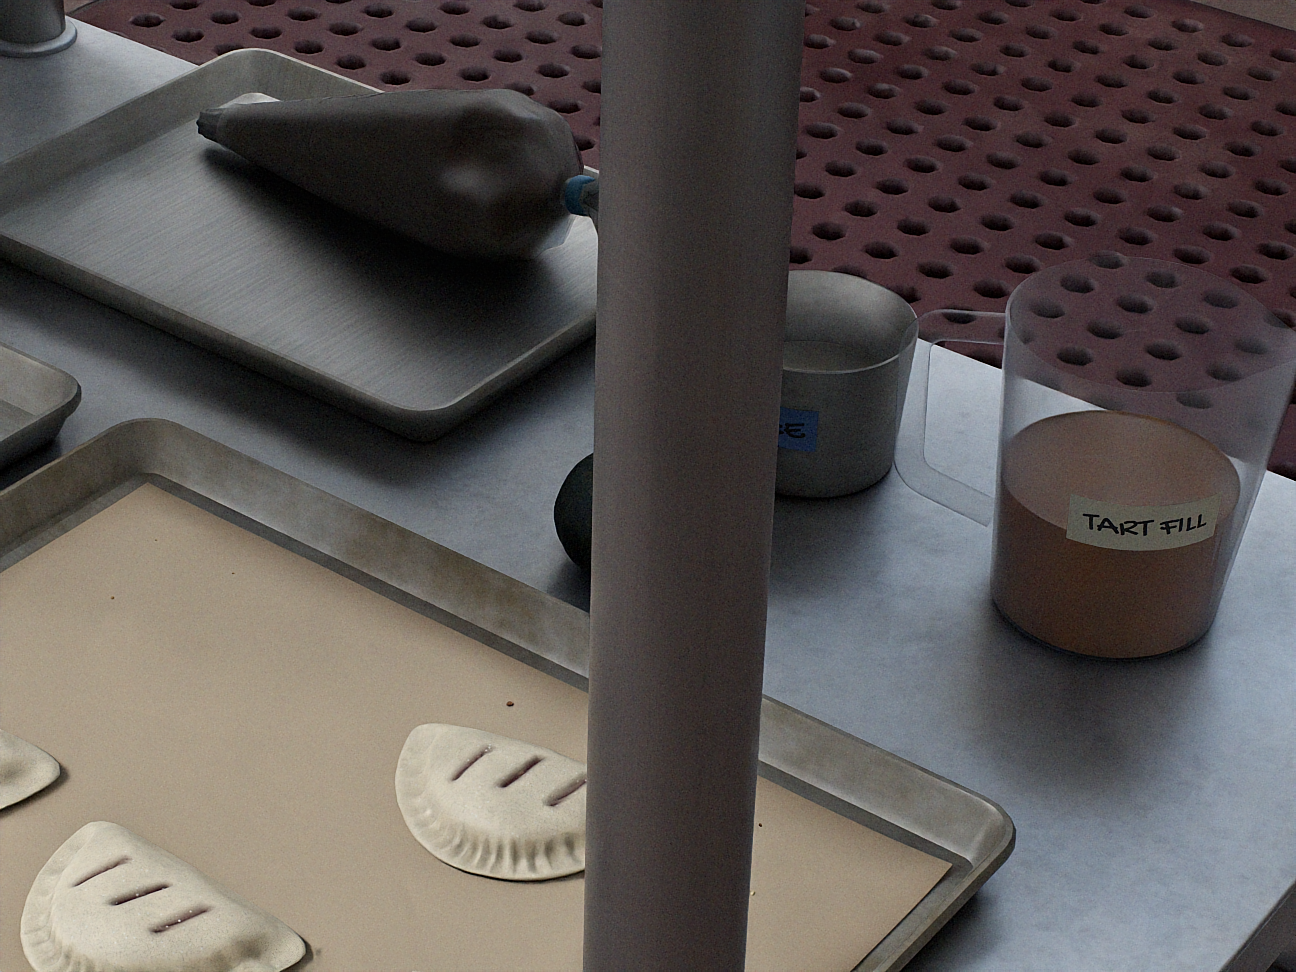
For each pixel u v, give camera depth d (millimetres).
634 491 629
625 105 582
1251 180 2037
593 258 1450
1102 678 1177
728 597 644
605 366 621
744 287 600
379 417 1308
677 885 688
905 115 2108
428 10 2237
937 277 1935
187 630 1181
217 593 1203
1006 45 2214
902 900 1057
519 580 1223
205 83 1570
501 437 1315
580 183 1386
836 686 1168
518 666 1167
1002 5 2273
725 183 584
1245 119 2117
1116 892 1069
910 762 1090
